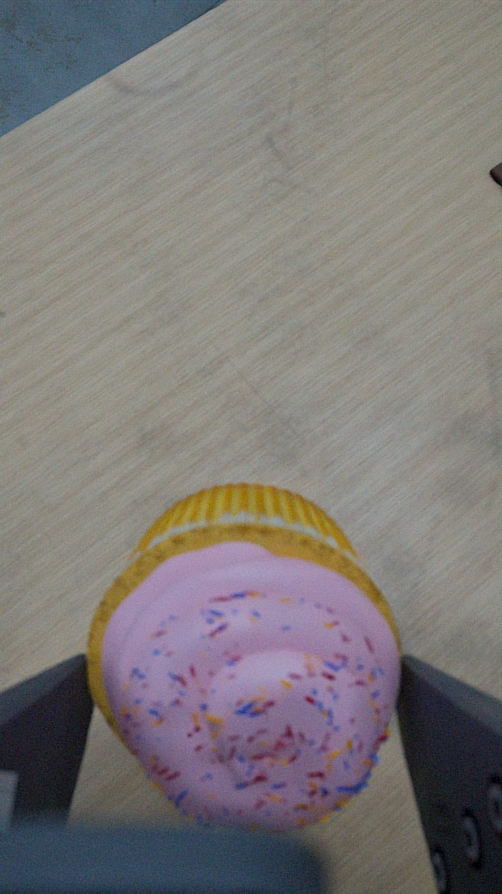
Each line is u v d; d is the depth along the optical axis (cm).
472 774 10.7
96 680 14.7
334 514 24.2
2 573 23.8
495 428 25.0
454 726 11.4
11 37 148.6
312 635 12.5
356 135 28.9
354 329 26.3
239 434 25.1
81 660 14.5
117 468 24.9
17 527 24.3
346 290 26.8
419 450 24.8
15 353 26.3
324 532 14.7
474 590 23.3
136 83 30.0
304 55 30.2
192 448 25.0
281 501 15.8
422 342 26.0
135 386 25.8
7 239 27.8
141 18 149.3
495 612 23.1
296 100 29.5
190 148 28.9
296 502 16.1
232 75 30.0
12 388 25.9
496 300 26.5
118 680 13.6
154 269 27.2
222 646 12.4
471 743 10.7
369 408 25.3
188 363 26.0
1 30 149.2
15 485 24.8
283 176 28.4
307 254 27.3
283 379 25.7
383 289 26.7
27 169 28.8
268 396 25.5
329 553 13.7
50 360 26.2
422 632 22.9
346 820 21.3
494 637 22.8
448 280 26.8
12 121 142.0
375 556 23.7
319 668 12.1
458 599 23.2
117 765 22.0
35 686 12.0
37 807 11.7
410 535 23.9
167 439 25.1
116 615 14.1
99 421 25.4
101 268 27.3
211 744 12.7
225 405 25.5
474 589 23.3
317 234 27.5
